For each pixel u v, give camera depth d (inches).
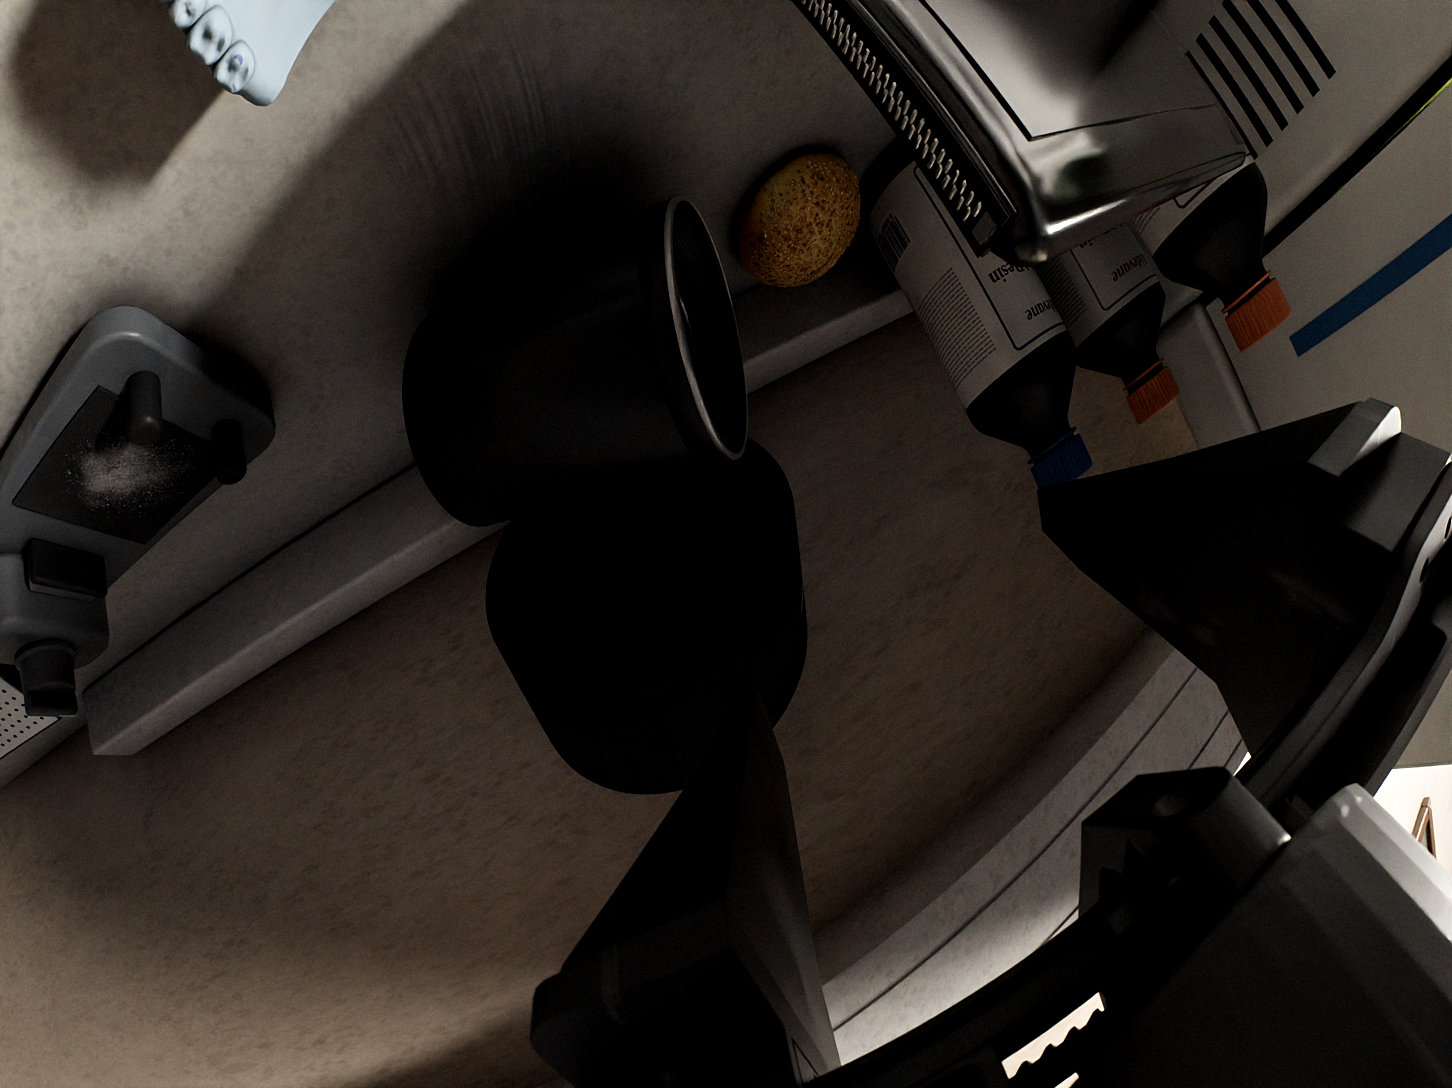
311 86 4.90
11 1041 8.37
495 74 6.21
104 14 2.74
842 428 15.86
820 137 10.43
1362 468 2.01
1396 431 2.00
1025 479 16.07
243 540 10.75
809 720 14.10
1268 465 2.50
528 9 5.69
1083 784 11.86
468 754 13.24
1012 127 3.98
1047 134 4.06
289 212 5.97
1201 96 5.42
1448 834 14.53
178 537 9.16
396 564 12.40
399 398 10.48
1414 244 5.52
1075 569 15.60
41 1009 9.15
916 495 15.63
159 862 11.41
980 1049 2.09
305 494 10.99
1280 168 8.10
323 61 4.76
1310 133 7.04
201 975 10.87
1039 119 4.07
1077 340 12.13
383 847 12.50
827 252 11.28
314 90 4.96
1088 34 4.91
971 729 14.34
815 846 13.43
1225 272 7.70
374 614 13.73
